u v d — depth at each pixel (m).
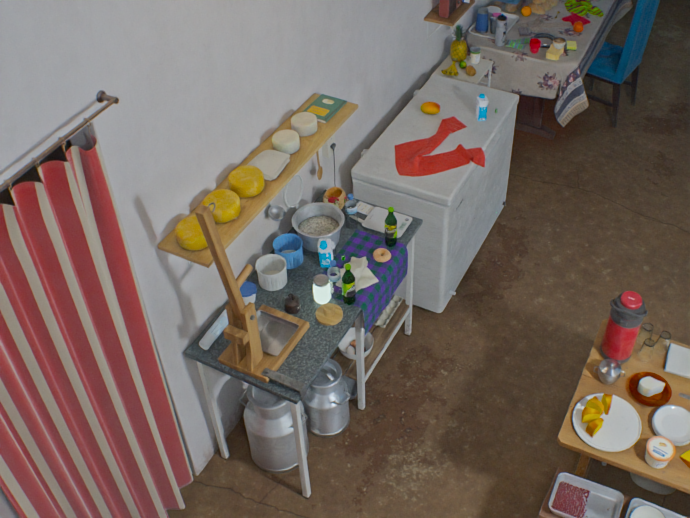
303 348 3.402
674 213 5.326
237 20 3.049
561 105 5.459
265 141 3.517
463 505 3.745
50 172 2.334
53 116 2.322
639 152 5.870
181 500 3.620
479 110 4.509
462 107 4.670
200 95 2.983
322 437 4.059
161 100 2.777
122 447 3.129
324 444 4.033
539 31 5.647
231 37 3.049
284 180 3.298
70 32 2.276
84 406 2.772
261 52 3.281
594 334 4.532
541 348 4.468
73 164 2.402
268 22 3.257
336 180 4.378
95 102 2.472
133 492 3.193
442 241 4.236
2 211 2.181
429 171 4.199
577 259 5.008
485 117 4.542
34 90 2.219
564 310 4.681
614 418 3.146
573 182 5.607
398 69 4.713
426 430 4.079
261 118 3.447
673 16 7.632
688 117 6.230
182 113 2.915
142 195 2.845
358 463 3.942
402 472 3.896
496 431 4.059
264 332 3.431
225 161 3.288
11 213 2.178
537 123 6.003
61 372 2.644
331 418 3.955
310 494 3.804
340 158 4.338
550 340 4.510
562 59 5.331
